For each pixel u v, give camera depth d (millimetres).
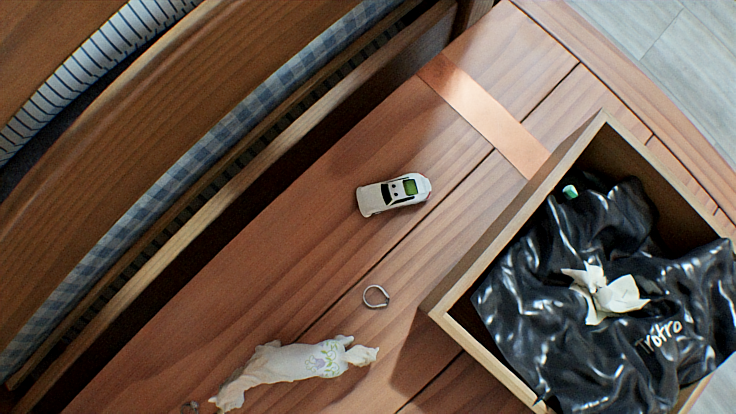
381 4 537
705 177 407
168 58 264
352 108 589
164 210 541
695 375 278
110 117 259
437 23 569
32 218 258
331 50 542
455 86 434
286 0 307
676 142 416
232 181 526
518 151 418
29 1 155
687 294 280
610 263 348
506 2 455
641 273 308
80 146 255
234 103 364
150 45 452
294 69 513
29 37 168
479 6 576
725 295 281
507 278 316
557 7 452
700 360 275
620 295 318
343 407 376
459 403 373
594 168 384
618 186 341
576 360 276
